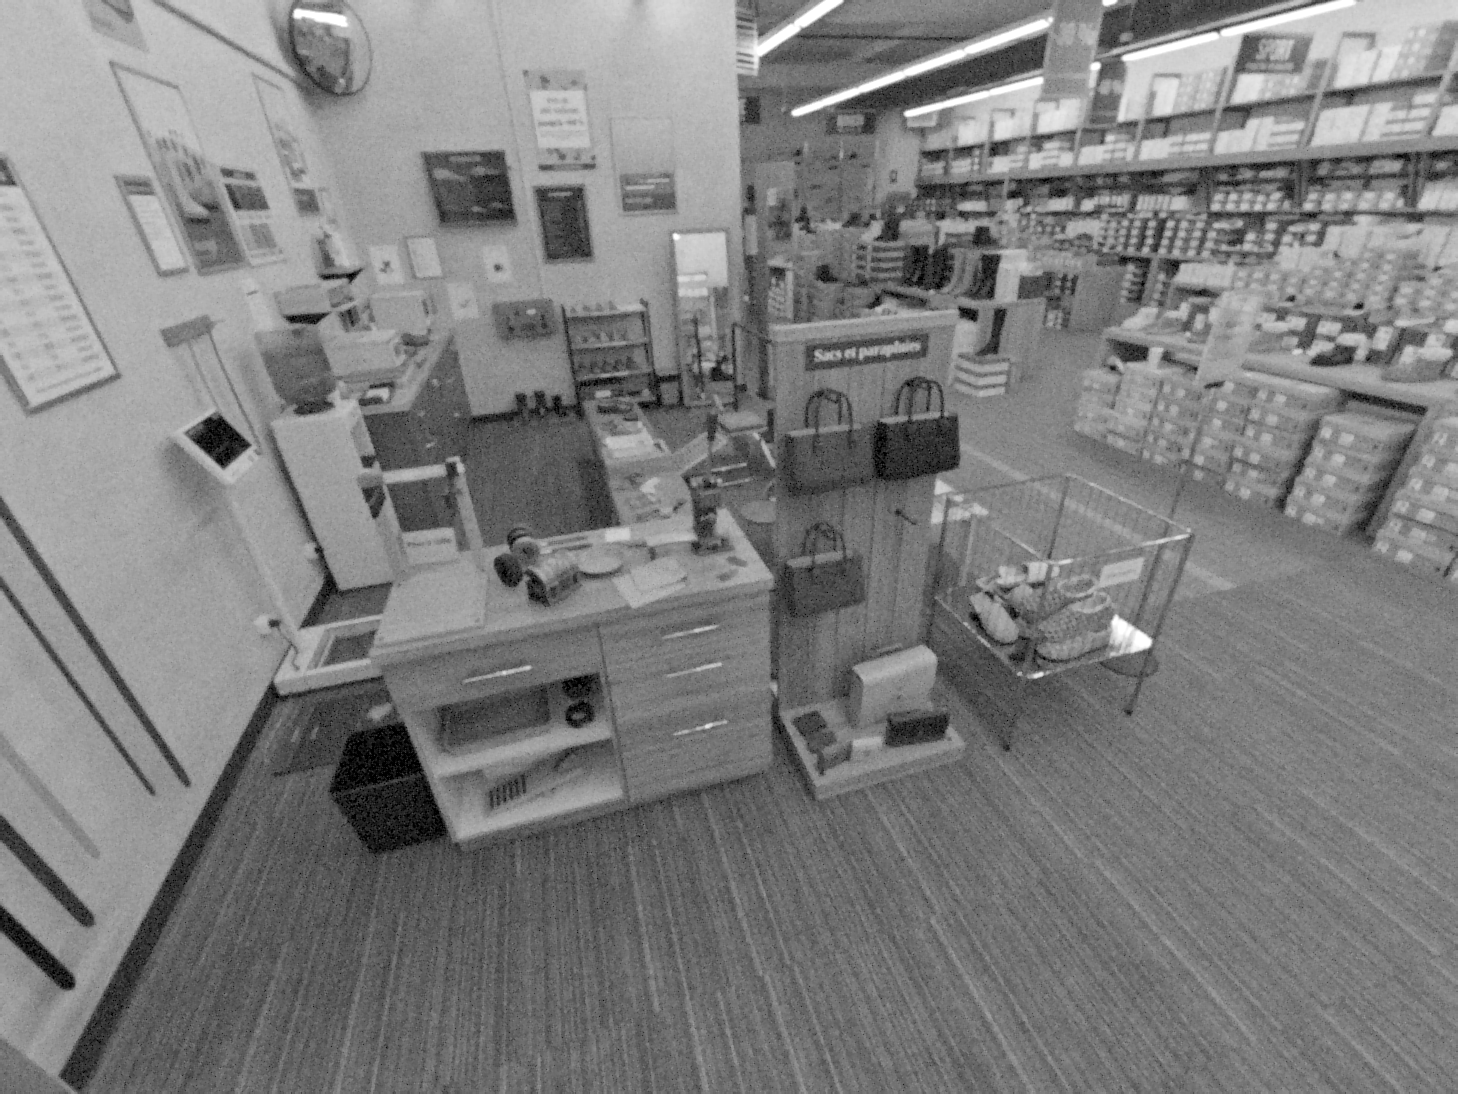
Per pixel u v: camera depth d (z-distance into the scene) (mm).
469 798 2080
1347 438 3466
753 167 15055
